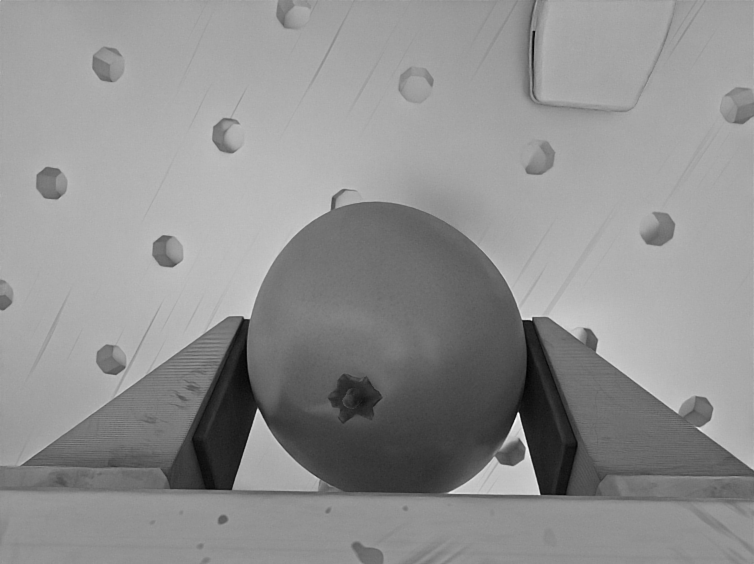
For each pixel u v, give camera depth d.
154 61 0.199
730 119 0.202
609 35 0.169
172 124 0.201
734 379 0.203
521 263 0.201
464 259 0.082
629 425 0.074
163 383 0.084
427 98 0.195
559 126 0.194
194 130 0.201
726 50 0.188
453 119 0.196
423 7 0.191
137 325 0.212
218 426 0.081
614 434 0.072
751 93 0.190
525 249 0.200
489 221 0.200
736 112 0.201
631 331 0.202
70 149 0.205
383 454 0.074
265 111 0.199
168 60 0.198
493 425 0.079
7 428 0.221
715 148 0.192
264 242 0.205
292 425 0.078
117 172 0.205
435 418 0.073
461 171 0.198
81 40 0.199
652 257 0.198
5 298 0.224
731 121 0.202
